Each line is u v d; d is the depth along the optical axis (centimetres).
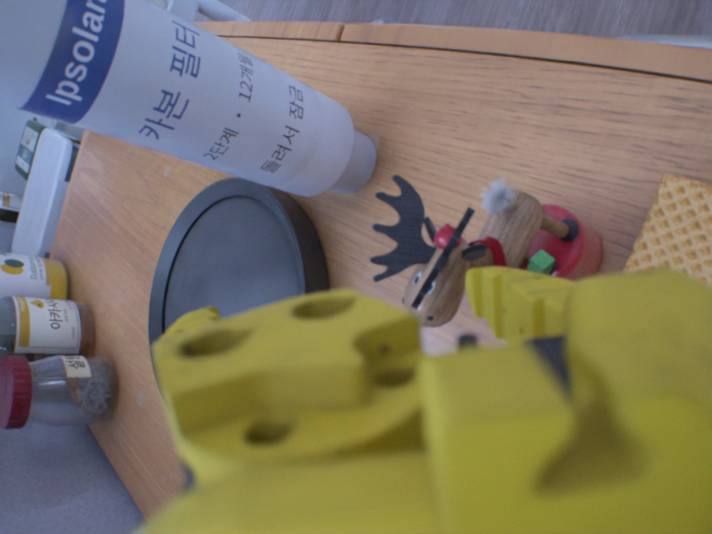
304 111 22.9
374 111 29.1
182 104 18.5
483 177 24.0
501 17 115.3
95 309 51.0
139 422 42.0
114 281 48.7
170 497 37.6
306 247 28.9
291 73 34.7
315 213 31.1
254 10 184.9
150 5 17.5
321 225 30.7
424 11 130.9
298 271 28.6
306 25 34.7
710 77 18.1
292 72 34.7
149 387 41.5
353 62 30.9
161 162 45.5
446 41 26.6
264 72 21.3
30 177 75.7
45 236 67.6
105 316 49.1
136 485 41.2
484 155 24.1
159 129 18.8
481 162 24.2
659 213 16.5
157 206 44.8
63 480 41.5
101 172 55.0
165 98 17.9
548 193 21.8
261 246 31.6
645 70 19.8
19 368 39.1
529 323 8.3
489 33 24.9
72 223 59.0
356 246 28.6
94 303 51.3
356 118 30.0
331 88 31.8
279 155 22.7
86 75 15.8
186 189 41.8
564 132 21.6
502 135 23.6
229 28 41.5
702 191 15.6
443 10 126.8
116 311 47.5
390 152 27.9
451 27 26.6
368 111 29.5
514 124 23.3
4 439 43.1
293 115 22.3
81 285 54.4
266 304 30.5
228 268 33.6
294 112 22.3
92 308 51.5
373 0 144.1
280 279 30.0
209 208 36.6
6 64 14.2
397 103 28.1
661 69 19.3
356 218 28.9
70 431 48.5
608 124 20.4
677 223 16.0
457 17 123.7
